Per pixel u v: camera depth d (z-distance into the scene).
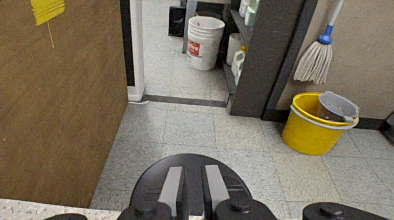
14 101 0.429
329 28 1.030
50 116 0.573
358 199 1.064
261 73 1.296
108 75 1.019
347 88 1.313
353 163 1.252
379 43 1.130
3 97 0.397
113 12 1.010
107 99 1.033
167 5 3.492
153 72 1.858
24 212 0.178
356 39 1.121
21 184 0.465
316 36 1.126
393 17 1.055
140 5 1.283
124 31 1.230
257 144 1.313
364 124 1.484
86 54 0.764
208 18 1.950
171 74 1.860
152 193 0.077
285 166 1.202
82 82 0.752
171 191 0.067
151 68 1.907
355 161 1.265
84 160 0.823
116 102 1.186
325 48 1.075
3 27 0.380
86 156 0.840
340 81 1.285
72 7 0.628
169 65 1.978
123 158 1.151
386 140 1.436
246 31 1.407
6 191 0.419
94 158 0.927
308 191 1.088
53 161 0.603
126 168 1.106
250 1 1.444
